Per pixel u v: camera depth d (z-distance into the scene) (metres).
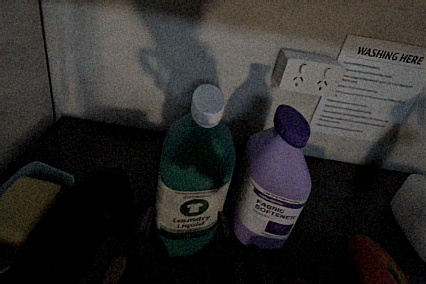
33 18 0.276
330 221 0.258
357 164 0.352
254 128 0.341
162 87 0.323
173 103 0.332
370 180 0.325
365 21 0.270
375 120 0.319
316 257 0.221
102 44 0.303
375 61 0.285
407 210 0.258
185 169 0.163
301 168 0.185
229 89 0.317
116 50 0.305
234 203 0.234
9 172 0.252
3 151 0.263
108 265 0.100
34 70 0.292
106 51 0.306
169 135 0.190
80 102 0.342
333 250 0.229
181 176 0.162
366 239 0.212
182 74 0.313
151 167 0.288
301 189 0.181
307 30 0.278
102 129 0.336
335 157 0.353
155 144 0.325
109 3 0.281
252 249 0.116
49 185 0.229
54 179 0.248
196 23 0.284
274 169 0.186
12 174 0.251
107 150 0.302
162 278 0.087
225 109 0.331
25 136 0.295
